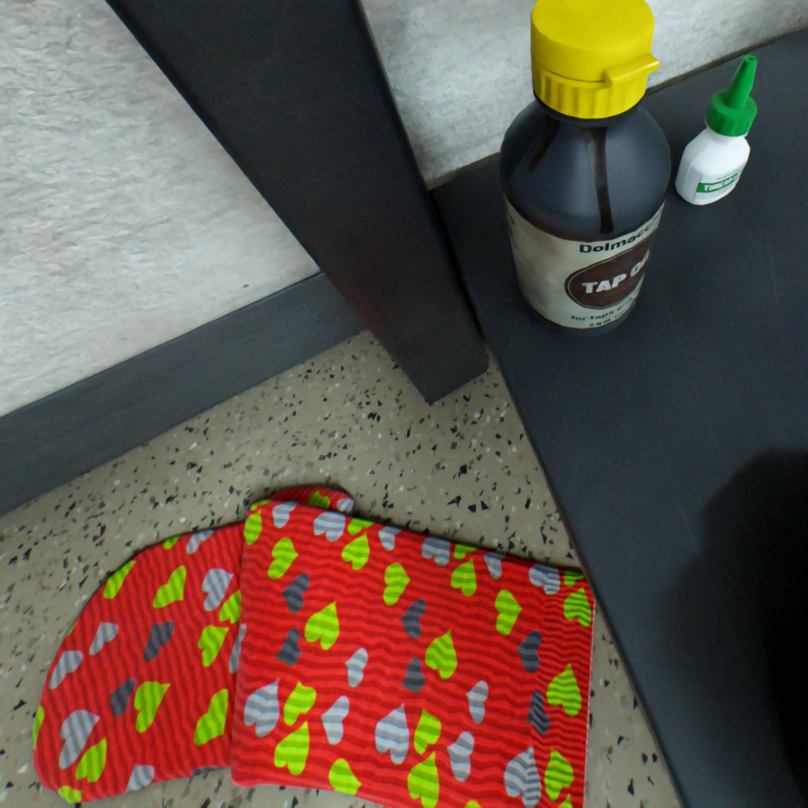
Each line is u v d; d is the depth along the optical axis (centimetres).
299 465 30.4
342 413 32.5
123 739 22.2
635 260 15.3
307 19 11.4
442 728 22.2
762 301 20.1
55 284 21.4
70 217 19.9
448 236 23.0
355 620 24.4
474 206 24.3
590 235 13.1
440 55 24.4
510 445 30.8
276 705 21.9
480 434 31.3
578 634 24.3
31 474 28.0
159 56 10.3
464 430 31.5
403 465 30.2
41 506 29.2
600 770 21.5
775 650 12.9
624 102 11.5
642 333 19.3
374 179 15.9
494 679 23.3
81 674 23.7
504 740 21.9
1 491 27.6
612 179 12.7
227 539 27.4
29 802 21.3
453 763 21.5
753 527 14.8
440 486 29.3
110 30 16.5
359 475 29.9
